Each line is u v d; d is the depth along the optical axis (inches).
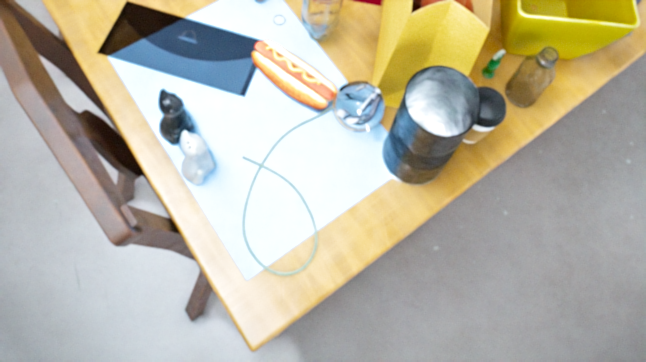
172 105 33.72
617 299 64.92
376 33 42.42
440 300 62.91
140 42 40.08
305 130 38.33
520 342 61.78
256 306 33.09
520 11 36.63
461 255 65.38
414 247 65.25
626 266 66.75
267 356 58.69
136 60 39.41
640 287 65.80
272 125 38.26
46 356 56.71
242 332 32.42
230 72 39.73
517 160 71.46
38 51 39.18
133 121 37.41
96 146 35.91
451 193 37.38
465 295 63.42
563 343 62.18
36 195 63.63
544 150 72.46
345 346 59.86
